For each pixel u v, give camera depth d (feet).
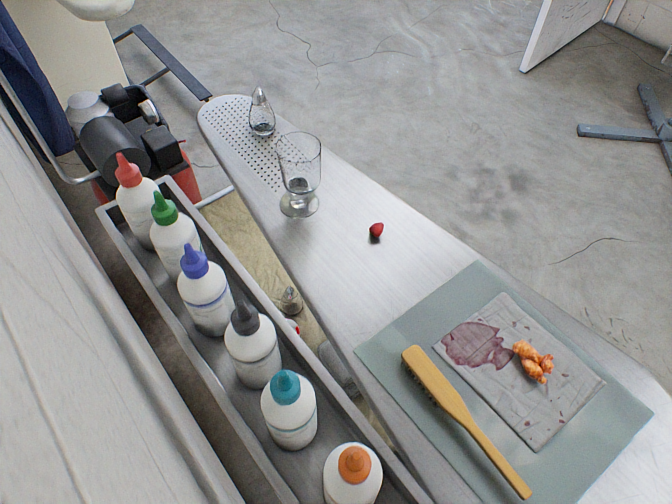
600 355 2.450
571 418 2.248
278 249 2.806
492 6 10.360
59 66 7.016
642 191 7.284
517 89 8.690
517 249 6.617
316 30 9.706
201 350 2.067
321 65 9.018
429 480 2.101
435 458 2.151
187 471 1.764
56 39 6.760
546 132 8.027
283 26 9.772
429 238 2.866
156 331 5.819
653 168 7.574
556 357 2.418
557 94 8.624
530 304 2.616
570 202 7.132
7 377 0.590
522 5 10.404
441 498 2.060
